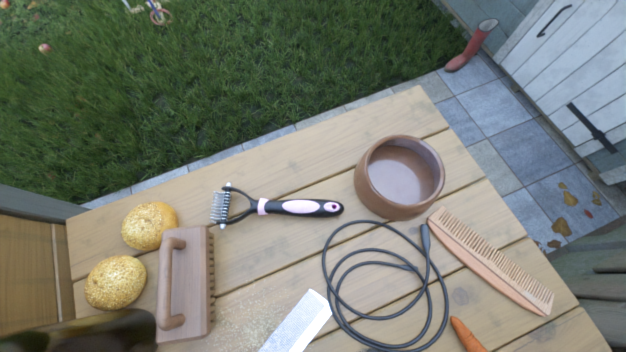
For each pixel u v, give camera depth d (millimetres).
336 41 1560
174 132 1349
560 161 1255
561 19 1069
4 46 1602
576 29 1036
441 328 323
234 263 361
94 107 1367
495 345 319
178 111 1344
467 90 1414
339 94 1389
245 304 342
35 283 391
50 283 412
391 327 328
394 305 337
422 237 358
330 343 324
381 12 1603
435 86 1426
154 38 1546
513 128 1324
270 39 1524
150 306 344
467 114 1360
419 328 327
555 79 1171
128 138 1324
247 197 367
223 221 360
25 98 1423
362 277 351
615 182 1117
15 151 1346
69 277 447
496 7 1308
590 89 1069
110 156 1256
